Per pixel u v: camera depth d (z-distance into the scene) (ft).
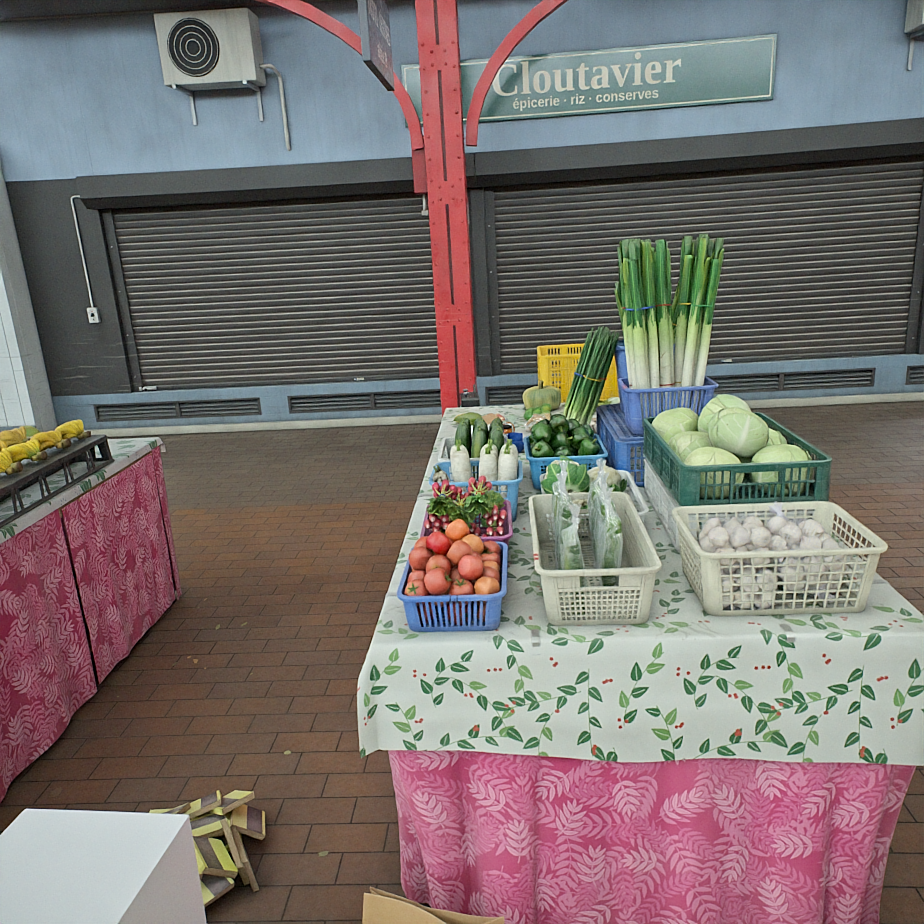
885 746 6.009
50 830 5.809
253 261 25.362
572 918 6.439
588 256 24.765
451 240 21.295
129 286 25.828
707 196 24.108
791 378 25.250
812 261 24.504
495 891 6.471
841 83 22.854
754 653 5.904
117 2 23.277
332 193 23.990
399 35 23.095
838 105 23.011
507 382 25.729
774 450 7.296
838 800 6.225
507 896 6.444
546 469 8.949
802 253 24.433
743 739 6.069
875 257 24.377
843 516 6.616
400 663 6.076
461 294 21.675
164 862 5.521
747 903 6.385
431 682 6.096
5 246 24.691
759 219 24.240
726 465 7.078
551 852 6.409
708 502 7.204
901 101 22.908
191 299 25.812
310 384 26.202
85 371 26.385
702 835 6.280
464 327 21.919
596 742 6.123
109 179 24.010
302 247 25.166
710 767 6.185
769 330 25.107
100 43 23.601
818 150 22.762
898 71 22.706
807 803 6.167
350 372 26.189
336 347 25.991
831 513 6.830
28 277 25.622
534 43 22.965
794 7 22.398
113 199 24.233
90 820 5.877
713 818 6.251
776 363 25.110
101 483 11.479
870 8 22.320
